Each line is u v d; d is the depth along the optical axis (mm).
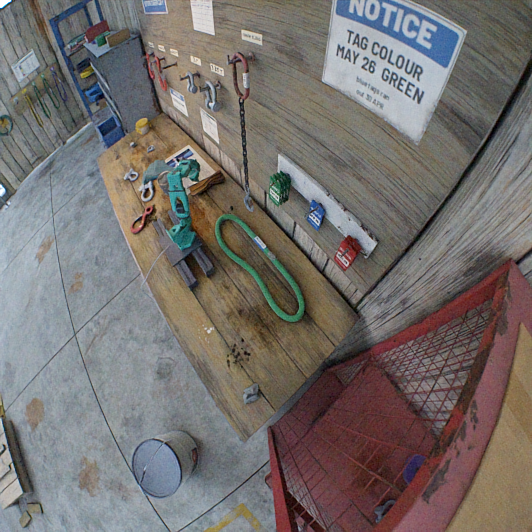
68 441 1273
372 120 375
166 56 874
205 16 516
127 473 1240
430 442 712
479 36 138
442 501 138
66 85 2353
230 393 733
